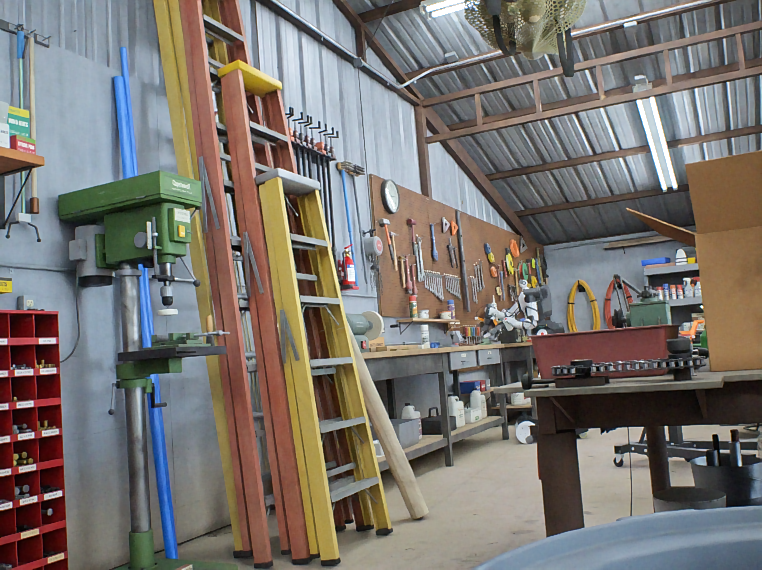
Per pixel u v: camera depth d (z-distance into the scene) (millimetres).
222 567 2985
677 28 6503
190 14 3699
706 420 1469
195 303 4009
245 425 3267
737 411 1444
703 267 1560
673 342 1352
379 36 6786
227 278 3403
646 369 1345
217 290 3434
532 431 1882
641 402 1527
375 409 3930
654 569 626
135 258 3065
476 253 8443
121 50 3698
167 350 2842
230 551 3495
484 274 8624
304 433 3244
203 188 3502
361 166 5838
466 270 8060
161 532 3583
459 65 7047
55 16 3468
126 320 3107
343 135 6083
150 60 4046
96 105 3516
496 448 6388
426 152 7482
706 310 1552
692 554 637
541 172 9290
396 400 6152
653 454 3350
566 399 1528
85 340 3302
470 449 6456
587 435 6765
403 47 6959
